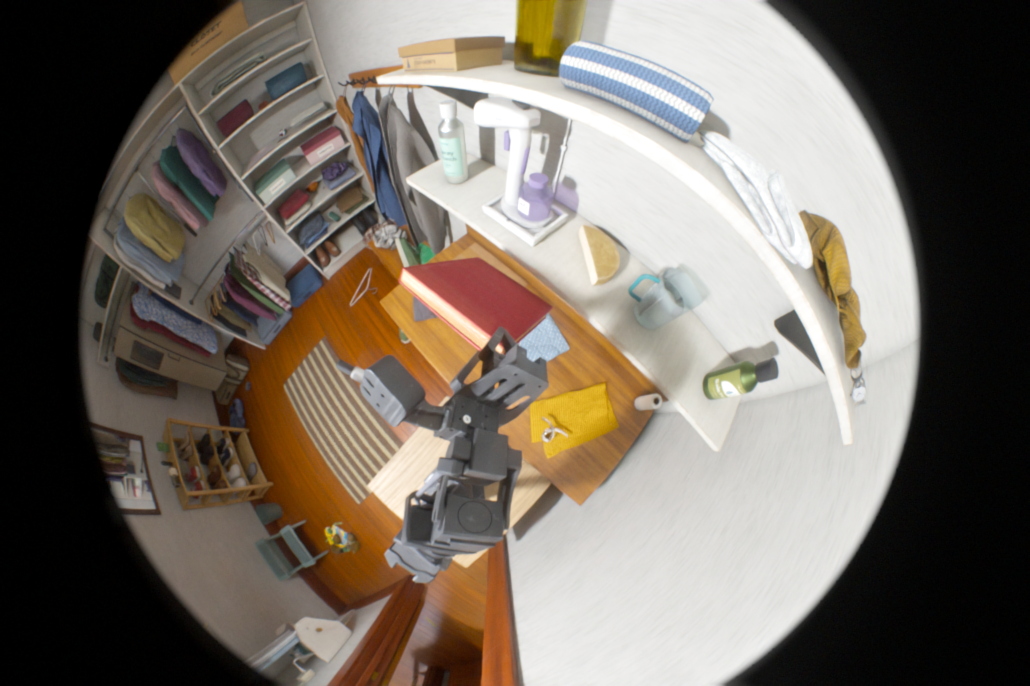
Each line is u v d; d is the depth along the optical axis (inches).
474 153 23.28
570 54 5.08
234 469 35.00
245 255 40.70
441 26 9.44
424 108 21.37
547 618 11.42
